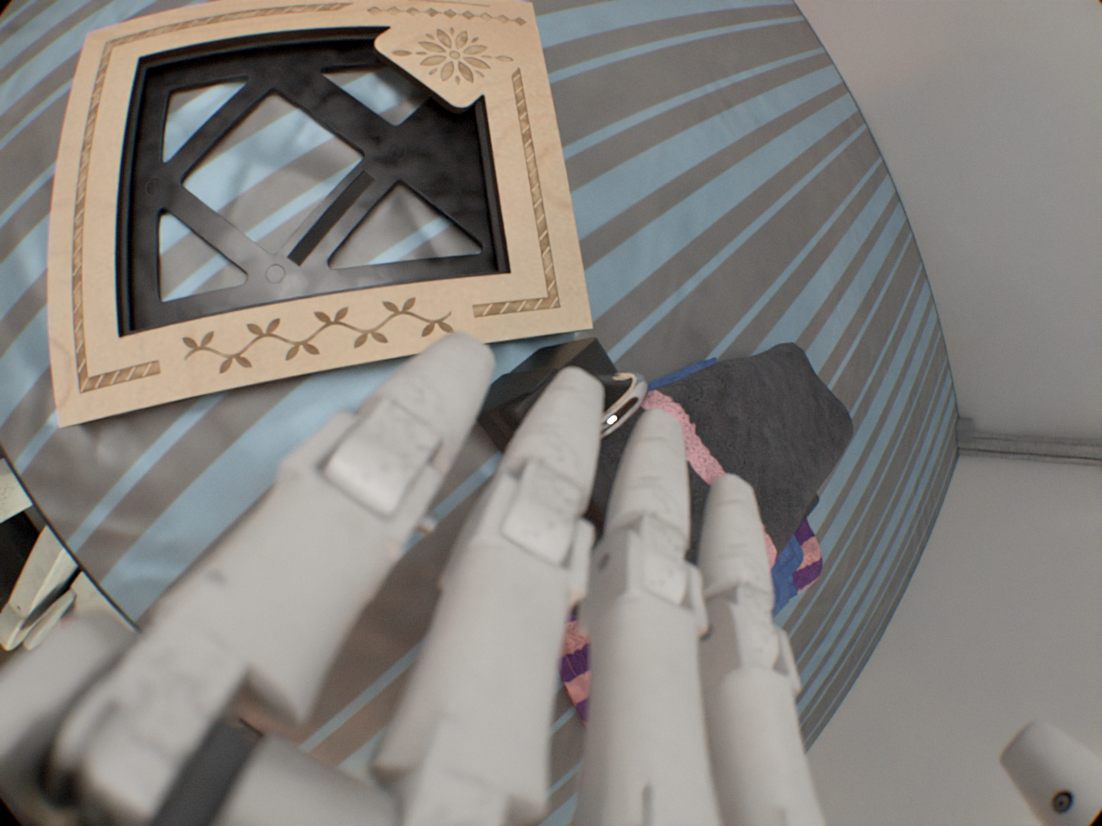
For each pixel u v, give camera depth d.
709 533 0.081
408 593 0.210
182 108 0.147
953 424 0.566
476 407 0.064
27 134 0.102
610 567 0.062
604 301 0.256
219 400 0.170
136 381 0.136
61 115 0.111
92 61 0.103
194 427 0.164
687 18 0.290
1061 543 0.349
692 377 0.219
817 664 0.391
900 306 0.448
